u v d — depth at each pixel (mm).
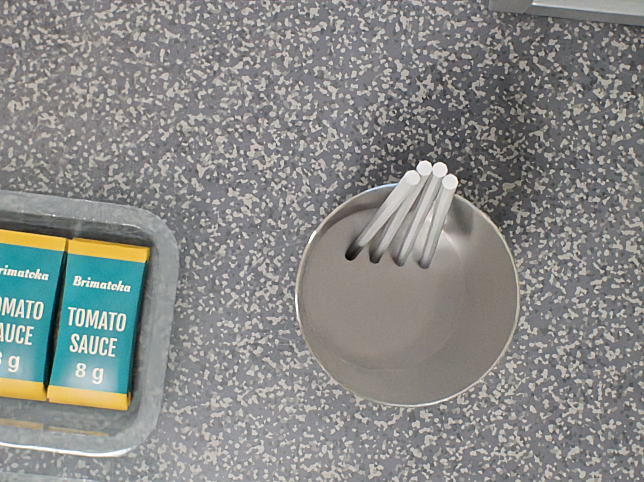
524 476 616
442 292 617
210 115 622
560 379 618
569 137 623
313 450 616
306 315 605
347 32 624
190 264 619
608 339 619
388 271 618
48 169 620
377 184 621
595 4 599
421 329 617
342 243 618
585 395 618
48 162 620
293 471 615
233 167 621
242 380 617
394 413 617
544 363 618
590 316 619
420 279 618
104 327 596
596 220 621
